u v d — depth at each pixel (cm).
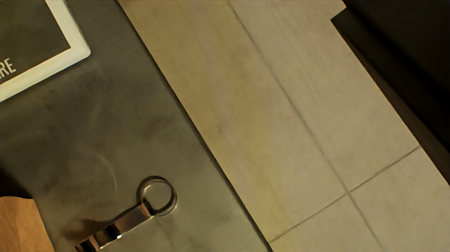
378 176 140.4
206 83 141.4
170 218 51.7
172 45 142.0
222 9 142.8
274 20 142.8
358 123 141.2
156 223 51.7
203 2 142.8
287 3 143.1
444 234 139.6
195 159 52.1
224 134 140.6
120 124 52.3
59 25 49.3
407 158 140.8
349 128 141.1
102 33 52.8
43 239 50.5
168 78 141.4
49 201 51.7
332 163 140.5
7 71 49.3
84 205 51.7
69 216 51.6
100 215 51.7
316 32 142.7
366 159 140.6
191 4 142.8
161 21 142.4
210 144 140.4
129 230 51.4
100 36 52.8
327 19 143.0
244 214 51.9
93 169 52.0
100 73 52.6
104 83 52.5
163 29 142.2
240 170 140.0
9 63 49.2
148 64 52.7
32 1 48.6
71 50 49.9
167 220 51.7
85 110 52.3
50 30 49.2
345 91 141.8
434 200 140.2
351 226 139.4
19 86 50.0
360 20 6.1
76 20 52.9
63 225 51.6
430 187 140.4
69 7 53.0
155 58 141.7
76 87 52.5
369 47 5.6
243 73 141.7
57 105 52.3
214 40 142.2
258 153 140.4
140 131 52.3
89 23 52.9
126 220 51.4
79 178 51.9
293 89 141.6
